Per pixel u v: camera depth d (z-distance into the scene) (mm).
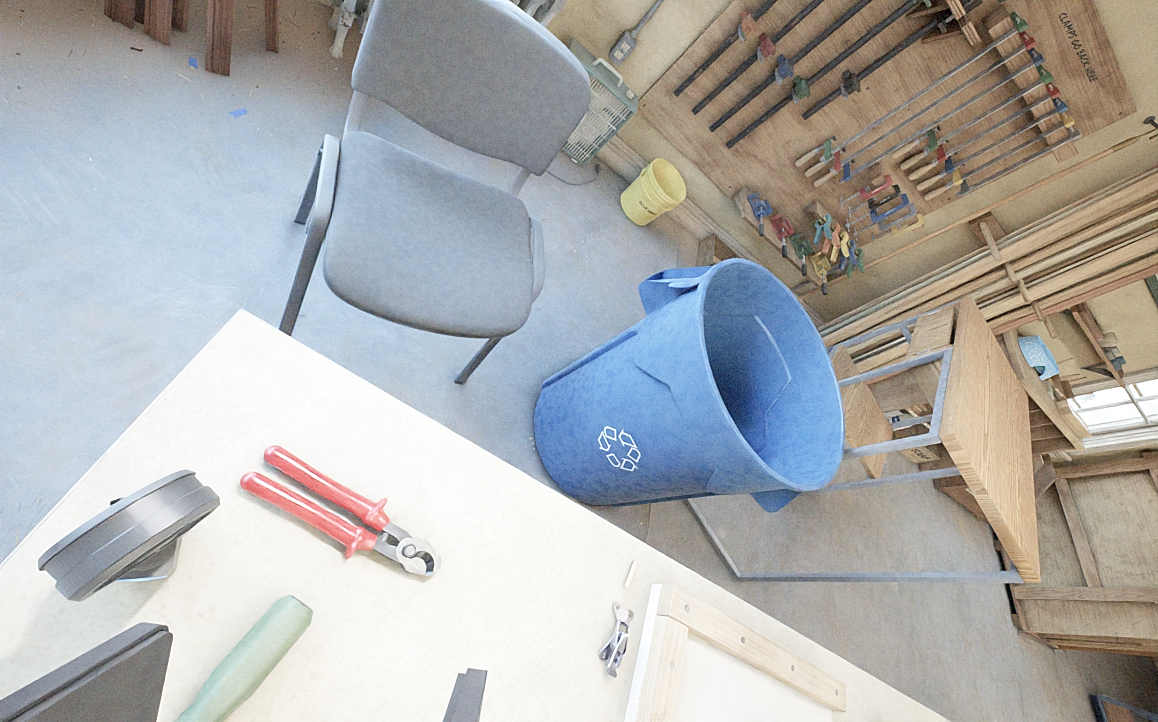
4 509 907
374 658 448
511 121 1154
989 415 1543
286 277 1341
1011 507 1372
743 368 1614
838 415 1380
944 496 3783
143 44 1308
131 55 1282
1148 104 1822
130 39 1293
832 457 1297
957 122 1981
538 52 1031
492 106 1119
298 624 392
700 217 2615
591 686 569
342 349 1371
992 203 2263
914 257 2598
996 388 1716
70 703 92
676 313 1195
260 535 426
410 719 450
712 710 643
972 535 3881
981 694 3092
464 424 1524
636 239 2392
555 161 2205
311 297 1365
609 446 1369
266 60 1509
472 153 1911
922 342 1830
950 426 1302
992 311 2521
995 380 1746
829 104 2014
